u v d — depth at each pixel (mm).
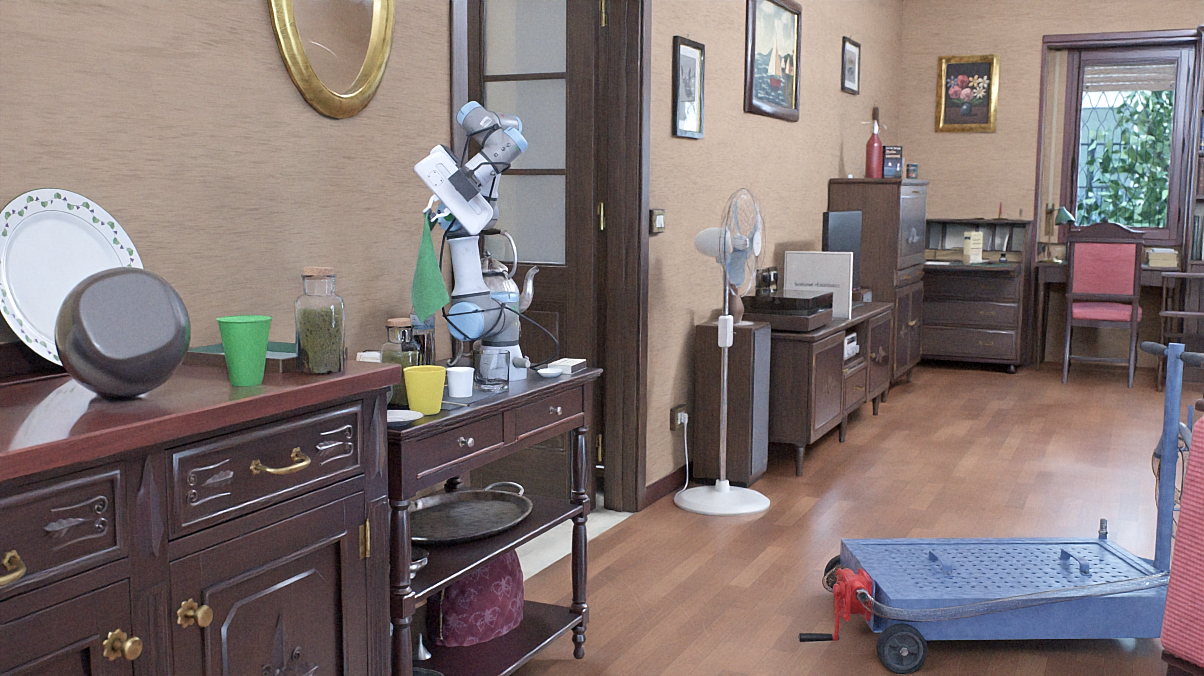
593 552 3993
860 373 5831
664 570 3809
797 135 6238
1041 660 3096
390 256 2940
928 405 6836
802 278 5609
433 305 2592
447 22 3114
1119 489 4911
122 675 1600
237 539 1791
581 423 2979
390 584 2396
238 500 1788
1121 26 8009
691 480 5005
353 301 2813
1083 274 7599
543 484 4565
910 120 8649
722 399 4582
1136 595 3057
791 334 4983
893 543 3500
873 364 6097
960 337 8169
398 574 2291
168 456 1653
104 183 2123
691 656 3103
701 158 4929
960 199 8563
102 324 1625
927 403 6901
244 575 1801
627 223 4366
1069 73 8404
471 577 2842
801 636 3151
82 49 2063
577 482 3016
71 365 1652
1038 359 8200
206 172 2351
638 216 4355
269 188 2522
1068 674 3007
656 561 3901
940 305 8202
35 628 1467
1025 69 8288
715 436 4876
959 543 3510
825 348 5153
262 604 1854
